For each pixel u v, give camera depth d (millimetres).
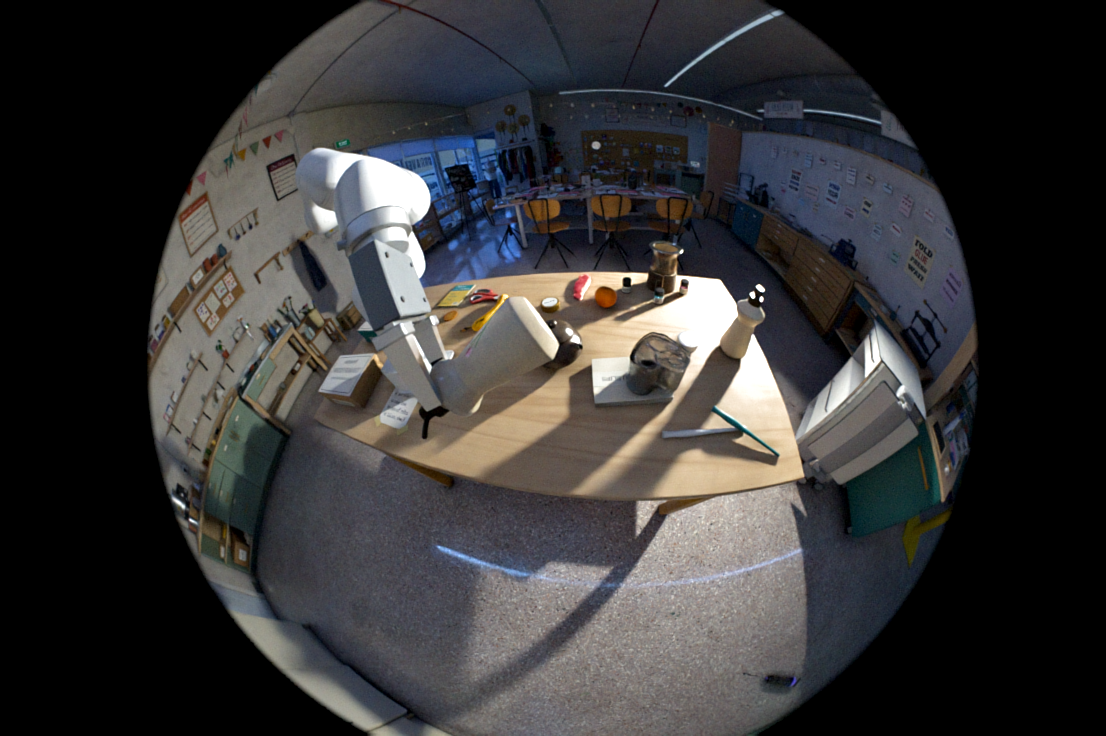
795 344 1479
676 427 375
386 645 394
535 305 648
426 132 3014
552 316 606
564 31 964
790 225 1648
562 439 390
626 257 2617
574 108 4605
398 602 637
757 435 332
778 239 1961
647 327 543
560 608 695
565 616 664
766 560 621
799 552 559
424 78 1487
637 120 4632
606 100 4209
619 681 365
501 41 1062
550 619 657
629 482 328
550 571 826
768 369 418
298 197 1193
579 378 469
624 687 331
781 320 1691
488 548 910
